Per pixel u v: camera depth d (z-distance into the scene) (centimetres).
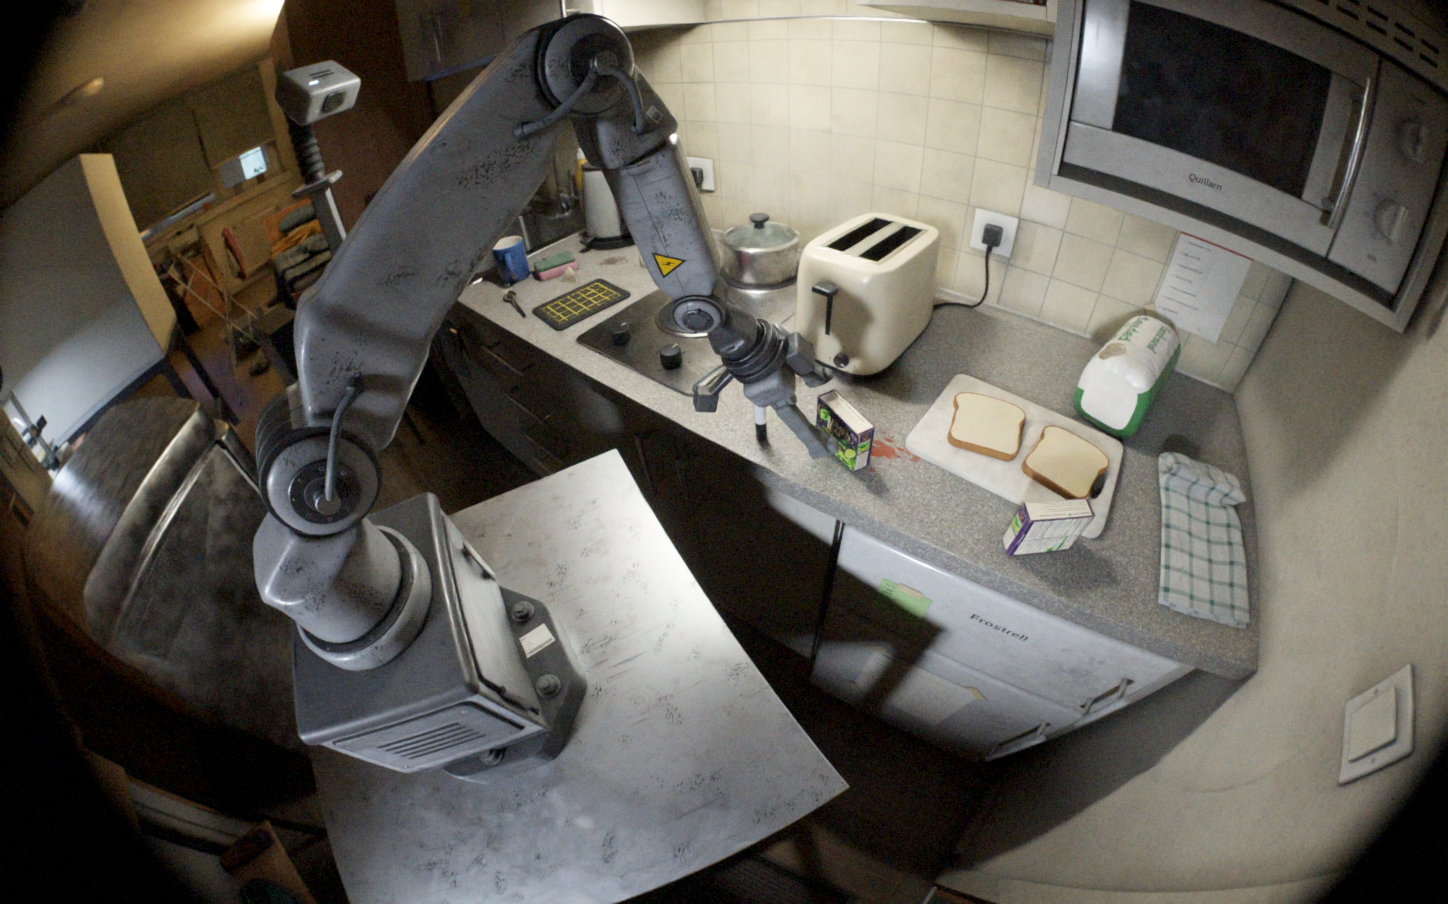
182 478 55.5
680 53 101.5
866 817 82.5
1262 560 40.8
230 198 331.7
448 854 24.6
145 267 118.0
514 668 33.9
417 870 22.0
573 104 24.1
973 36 67.1
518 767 32.5
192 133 253.5
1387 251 22.0
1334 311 38.6
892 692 84.3
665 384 76.0
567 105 23.9
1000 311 92.2
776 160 105.0
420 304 23.4
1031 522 45.4
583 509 61.5
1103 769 48.6
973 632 57.1
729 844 29.5
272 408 20.2
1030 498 54.6
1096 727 60.5
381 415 23.3
